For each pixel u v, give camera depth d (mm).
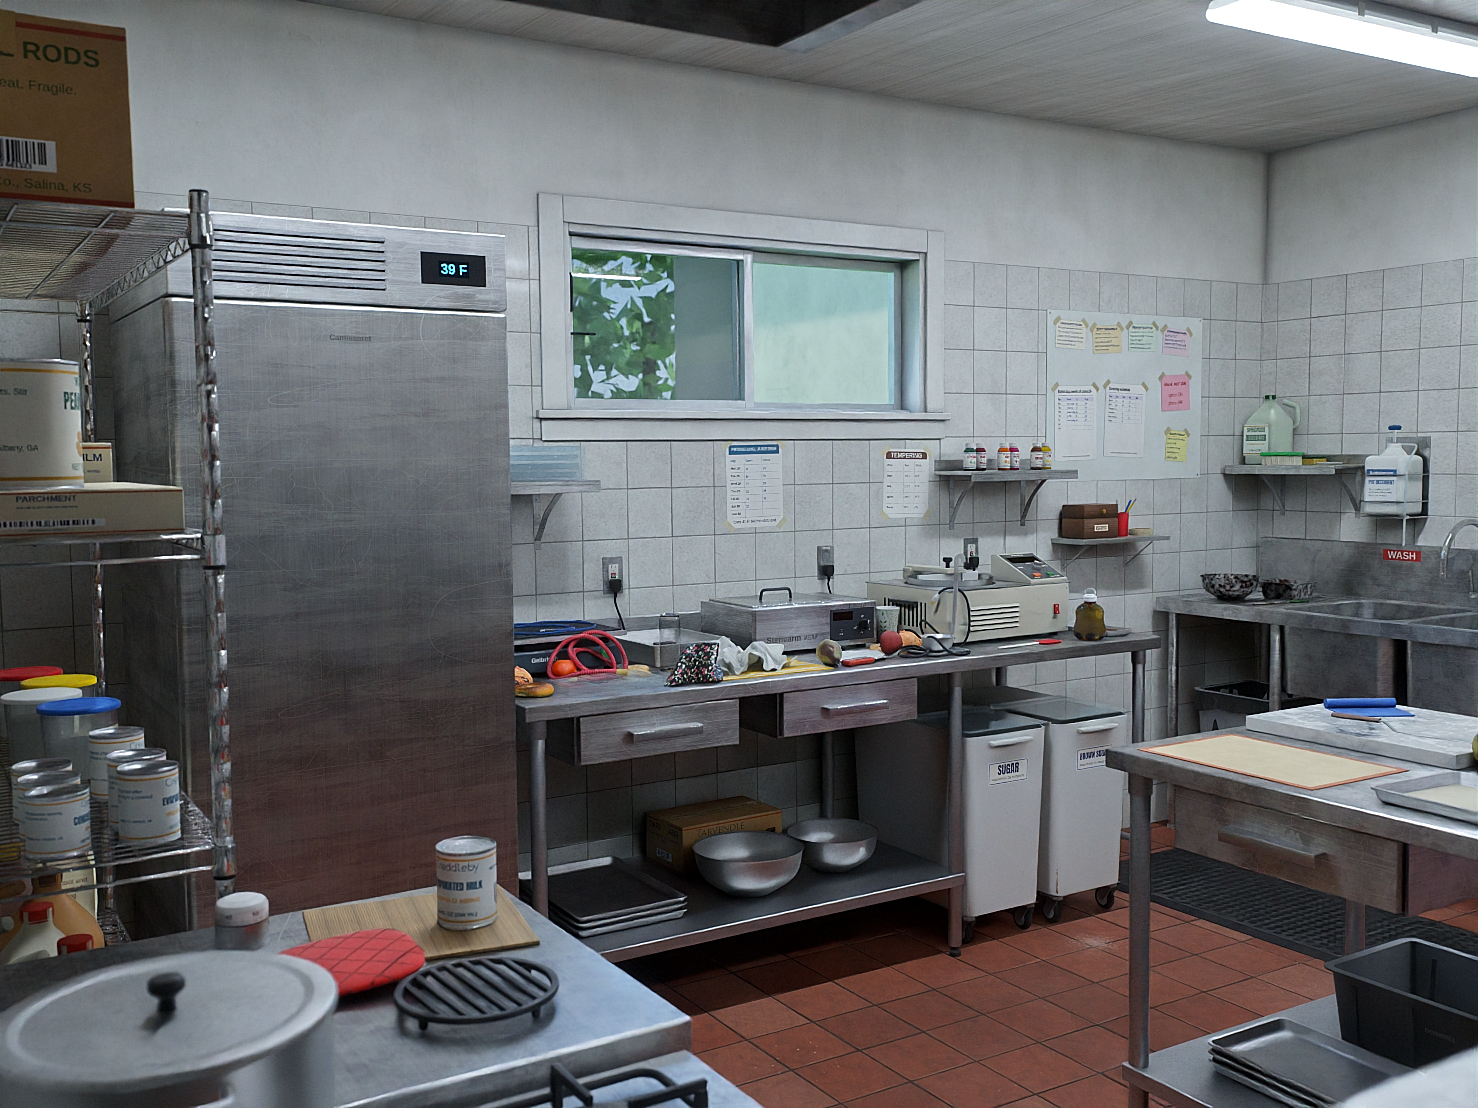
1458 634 4462
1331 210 5520
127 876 3609
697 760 4485
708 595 4471
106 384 3516
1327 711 3049
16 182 1770
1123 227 5348
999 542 5109
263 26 3667
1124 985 3936
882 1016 3732
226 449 2864
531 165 4075
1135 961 2835
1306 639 4983
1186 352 5560
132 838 1869
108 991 1099
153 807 1871
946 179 4884
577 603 4230
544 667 3773
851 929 4401
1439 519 5196
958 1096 3271
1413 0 3815
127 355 3251
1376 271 5365
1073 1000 3830
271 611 2930
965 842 4198
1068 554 5295
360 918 1824
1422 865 2334
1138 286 5405
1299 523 5700
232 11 3625
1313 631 4957
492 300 3149
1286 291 5704
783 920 3812
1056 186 5156
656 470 4346
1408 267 5255
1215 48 4230
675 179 4325
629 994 1572
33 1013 1059
